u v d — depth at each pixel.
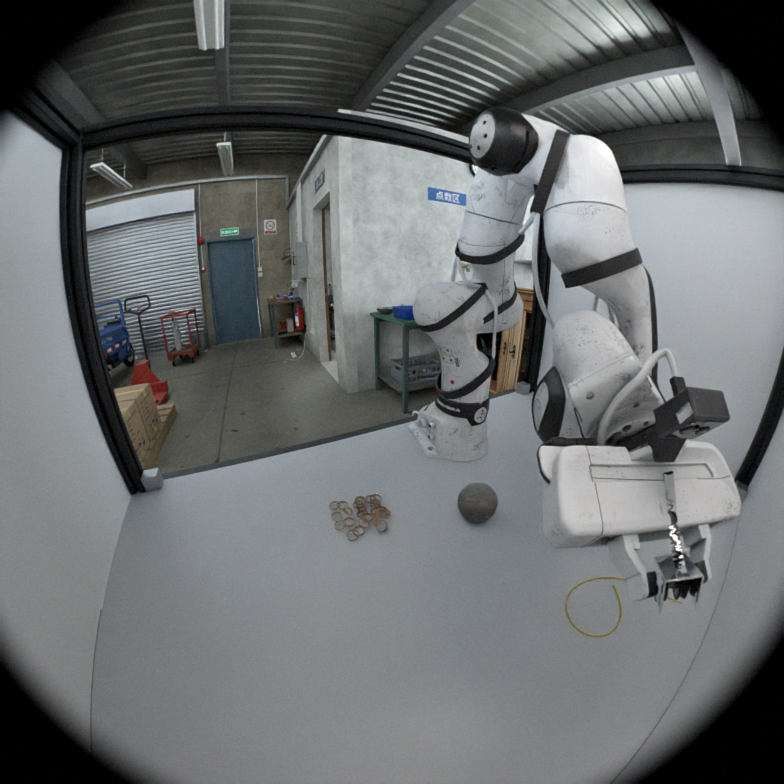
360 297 2.728
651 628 0.229
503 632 0.288
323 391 3.072
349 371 2.942
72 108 1.181
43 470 0.239
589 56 1.441
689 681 0.128
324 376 3.509
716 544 0.304
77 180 0.276
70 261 0.327
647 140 2.354
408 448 0.712
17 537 0.154
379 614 0.328
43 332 0.274
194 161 4.004
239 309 5.480
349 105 3.063
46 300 0.279
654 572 0.129
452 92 2.713
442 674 0.246
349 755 0.157
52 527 0.224
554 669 0.225
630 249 0.250
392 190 2.469
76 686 0.122
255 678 0.230
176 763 0.106
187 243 4.534
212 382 3.393
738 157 0.225
